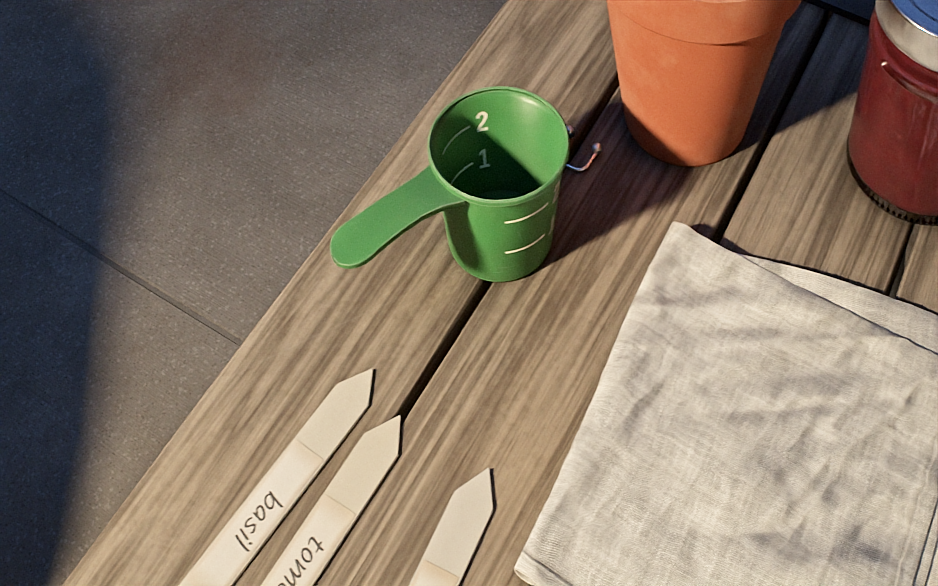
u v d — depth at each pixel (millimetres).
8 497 1530
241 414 510
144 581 463
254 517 477
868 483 476
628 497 476
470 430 503
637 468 484
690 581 453
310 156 1904
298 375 522
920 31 505
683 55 536
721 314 531
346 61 2044
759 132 608
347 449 499
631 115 593
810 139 605
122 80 2035
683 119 568
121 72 2048
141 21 2134
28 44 2108
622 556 461
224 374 523
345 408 509
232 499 485
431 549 468
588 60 645
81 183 1883
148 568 466
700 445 490
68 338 1691
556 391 514
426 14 2116
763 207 576
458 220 531
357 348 531
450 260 561
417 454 496
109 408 1615
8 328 1705
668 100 561
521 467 491
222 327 1699
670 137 580
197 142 1932
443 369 523
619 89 630
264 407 512
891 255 556
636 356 513
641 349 516
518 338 532
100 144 1938
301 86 2008
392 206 508
